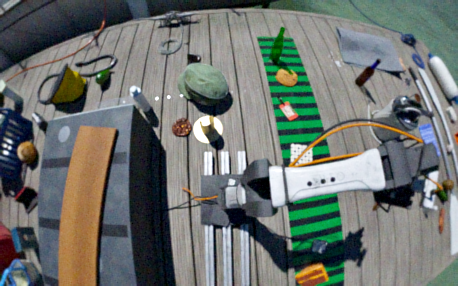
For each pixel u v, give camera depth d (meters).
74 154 0.576
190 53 0.943
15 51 1.235
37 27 1.112
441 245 0.595
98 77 0.890
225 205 0.570
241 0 1.654
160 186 0.791
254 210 0.294
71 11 1.142
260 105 0.899
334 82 0.954
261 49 1.023
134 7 1.215
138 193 0.623
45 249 0.464
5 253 0.498
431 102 0.938
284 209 0.740
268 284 0.633
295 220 0.722
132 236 0.515
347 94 0.929
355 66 1.001
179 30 1.088
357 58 1.009
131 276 0.462
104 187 0.547
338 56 1.027
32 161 0.776
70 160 0.586
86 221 0.499
